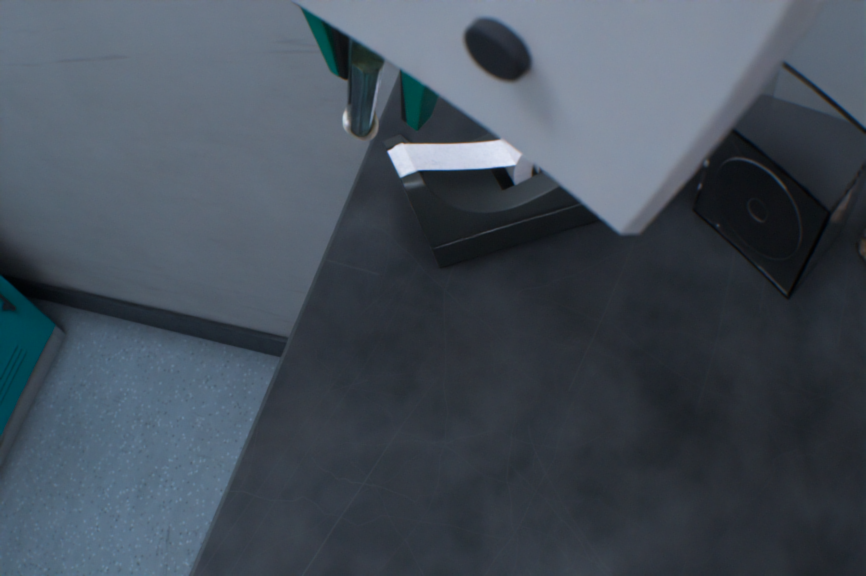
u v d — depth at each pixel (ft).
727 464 0.856
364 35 0.220
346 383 1.126
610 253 1.075
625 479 0.906
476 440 1.012
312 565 1.004
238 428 4.223
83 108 2.625
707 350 0.943
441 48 0.191
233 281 3.662
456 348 1.091
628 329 1.006
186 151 2.666
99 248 3.950
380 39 0.215
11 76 2.566
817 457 0.797
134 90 2.397
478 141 1.124
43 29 2.210
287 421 1.128
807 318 0.894
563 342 1.035
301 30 1.837
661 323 0.990
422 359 1.102
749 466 0.840
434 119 1.330
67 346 4.979
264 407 1.153
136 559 4.025
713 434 0.884
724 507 0.830
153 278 4.062
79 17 2.092
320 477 1.065
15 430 4.734
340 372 1.138
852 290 0.875
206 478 4.134
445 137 1.300
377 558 0.978
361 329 1.163
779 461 0.823
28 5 2.101
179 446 4.295
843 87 1.091
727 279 0.979
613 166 0.172
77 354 4.911
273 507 1.066
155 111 2.480
